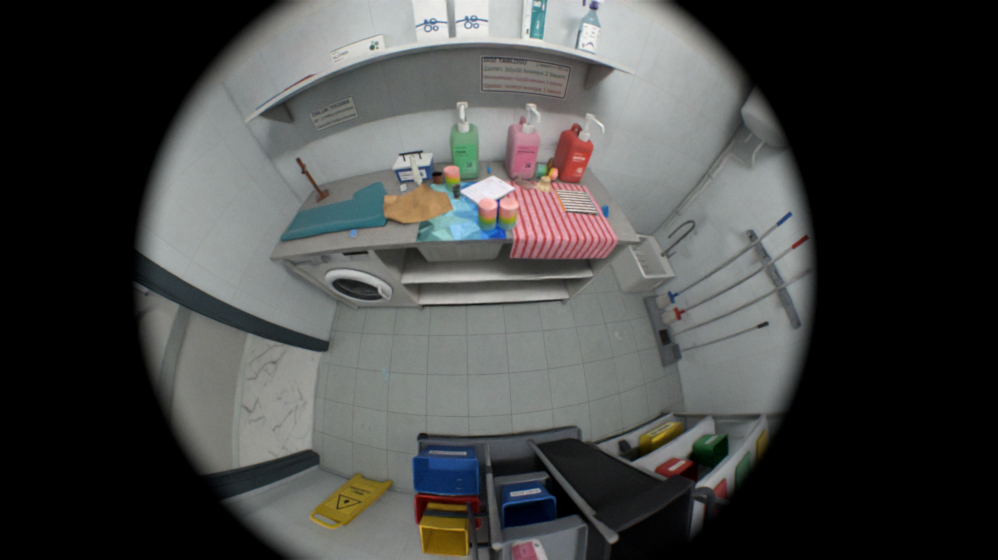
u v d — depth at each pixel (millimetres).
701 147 585
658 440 641
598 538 142
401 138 790
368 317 1419
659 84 400
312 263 813
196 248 321
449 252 978
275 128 531
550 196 766
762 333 372
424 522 378
